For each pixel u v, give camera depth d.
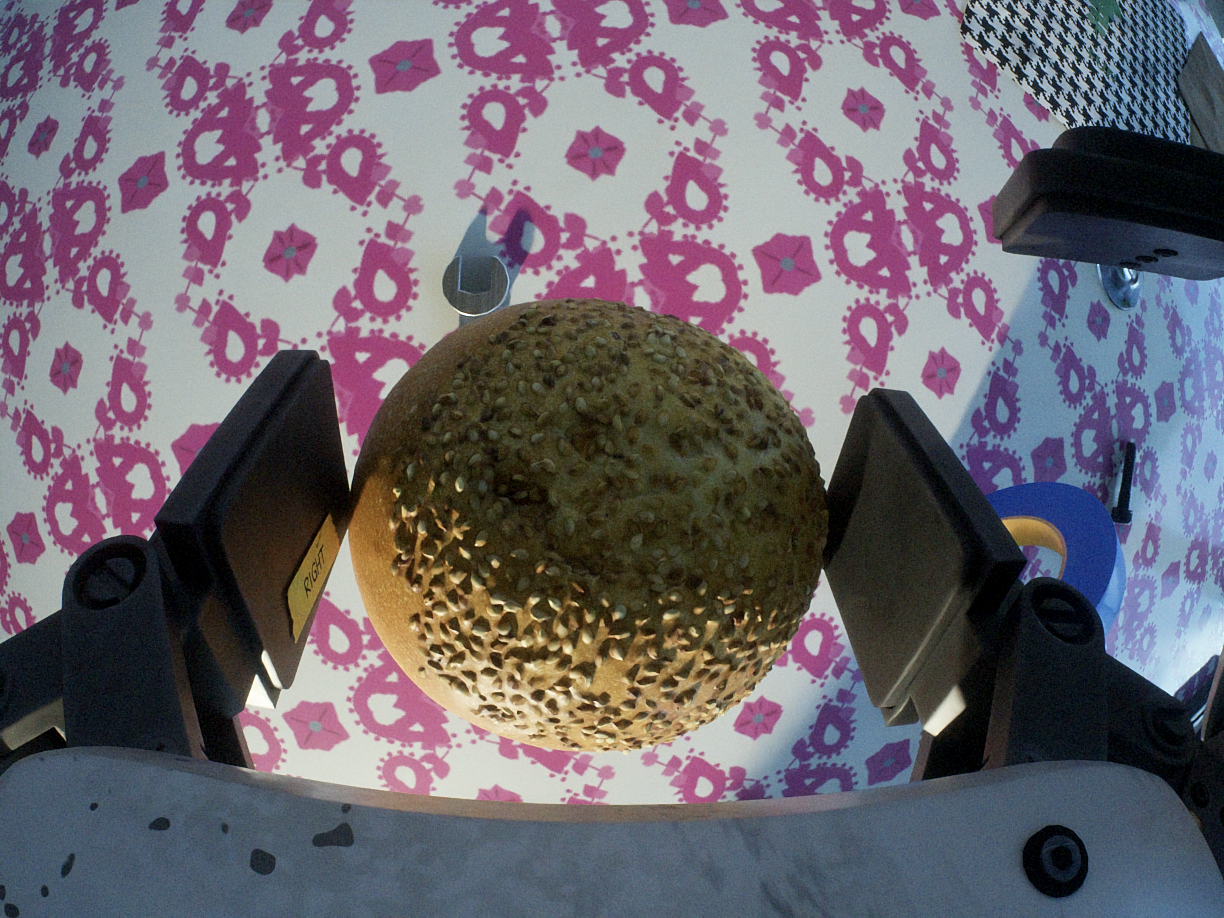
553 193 0.268
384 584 0.084
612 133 0.267
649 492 0.079
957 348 0.309
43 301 0.229
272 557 0.069
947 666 0.067
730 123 0.274
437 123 0.255
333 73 0.242
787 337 0.293
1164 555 0.365
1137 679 0.057
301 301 0.257
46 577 0.249
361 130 0.249
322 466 0.085
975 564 0.064
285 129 0.243
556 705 0.081
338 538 0.093
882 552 0.083
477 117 0.257
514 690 0.081
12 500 0.240
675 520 0.079
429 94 0.252
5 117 0.200
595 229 0.273
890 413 0.087
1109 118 0.305
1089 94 0.300
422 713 0.293
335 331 0.262
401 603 0.082
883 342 0.301
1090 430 0.333
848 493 0.095
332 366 0.264
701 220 0.279
